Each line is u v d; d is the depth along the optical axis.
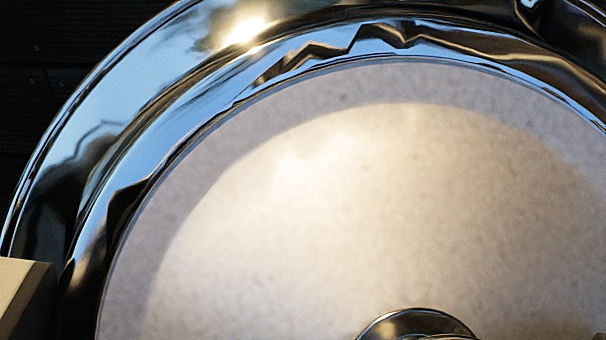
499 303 0.126
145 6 1.530
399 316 0.123
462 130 0.129
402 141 0.127
